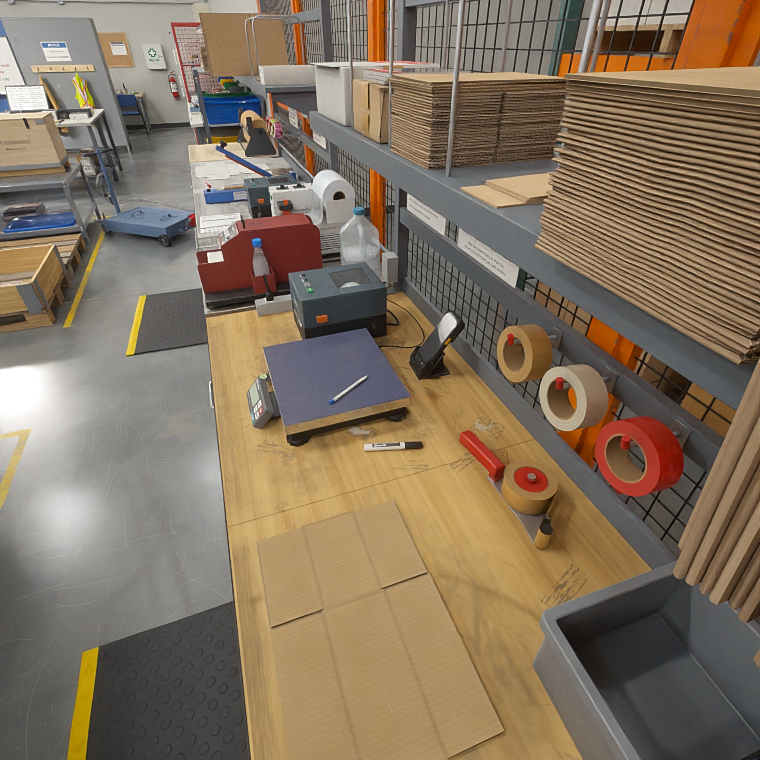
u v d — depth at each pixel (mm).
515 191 591
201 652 1539
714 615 658
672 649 720
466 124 706
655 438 639
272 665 708
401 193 1528
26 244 4265
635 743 624
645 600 702
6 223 4578
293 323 1562
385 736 630
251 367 1353
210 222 2429
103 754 1320
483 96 689
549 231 437
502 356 941
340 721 644
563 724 646
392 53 790
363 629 744
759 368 143
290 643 727
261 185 2350
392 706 658
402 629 744
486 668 704
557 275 468
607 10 633
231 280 1686
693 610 692
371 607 773
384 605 776
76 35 7194
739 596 162
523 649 726
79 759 1311
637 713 651
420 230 1434
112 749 1330
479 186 635
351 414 1084
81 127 7865
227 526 911
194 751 1325
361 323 1427
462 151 729
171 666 1505
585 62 413
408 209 1485
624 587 652
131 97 9348
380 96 863
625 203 348
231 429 1138
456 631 741
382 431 1130
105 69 7579
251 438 1112
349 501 959
